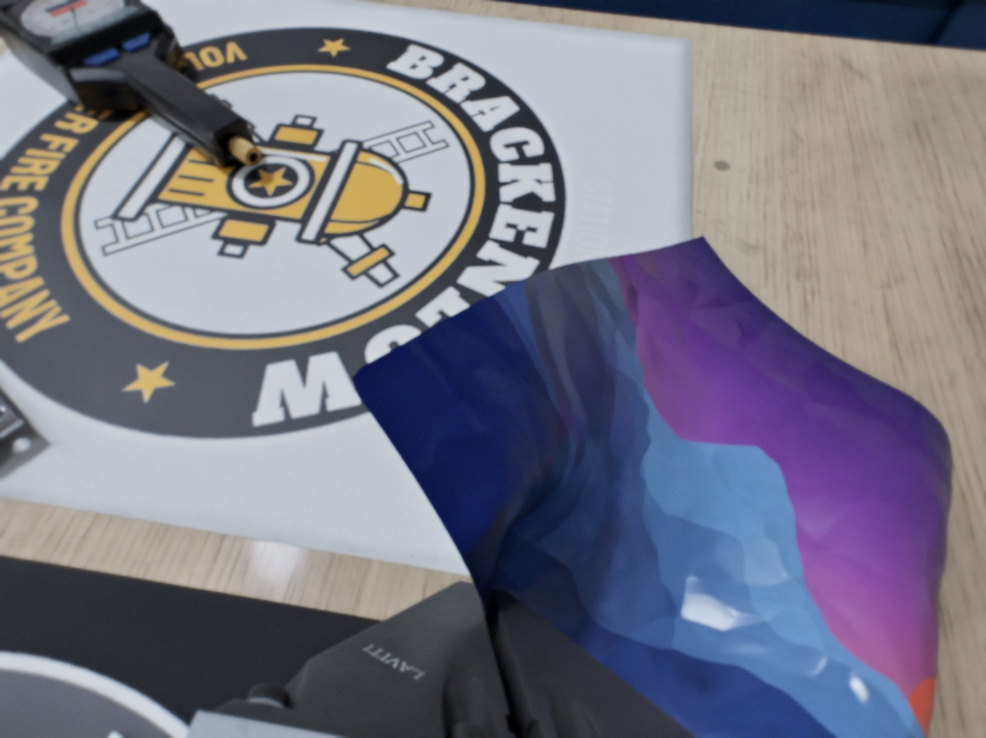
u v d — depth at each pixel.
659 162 0.336
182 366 0.260
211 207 0.308
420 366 0.137
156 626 0.206
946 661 0.206
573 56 0.389
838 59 0.394
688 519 0.213
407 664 0.101
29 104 0.349
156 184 0.316
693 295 0.268
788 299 0.288
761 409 0.241
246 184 0.319
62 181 0.315
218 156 0.313
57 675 0.197
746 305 0.278
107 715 0.192
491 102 0.362
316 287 0.283
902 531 0.199
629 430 0.213
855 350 0.273
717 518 0.214
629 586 0.196
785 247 0.305
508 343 0.158
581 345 0.193
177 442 0.241
